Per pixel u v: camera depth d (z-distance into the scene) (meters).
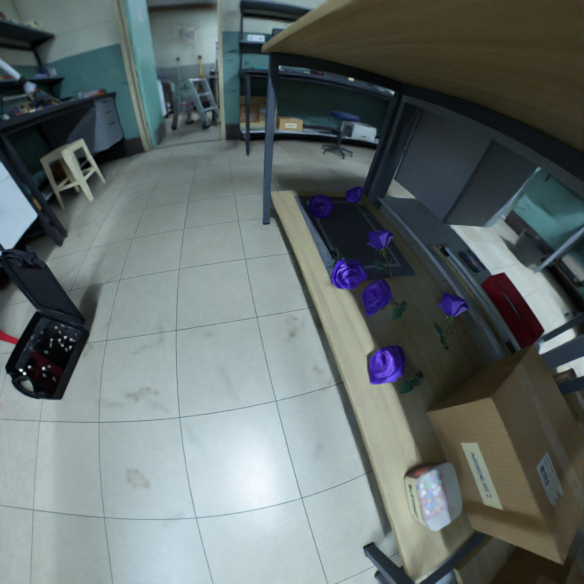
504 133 0.307
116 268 0.812
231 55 1.274
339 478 0.451
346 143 2.369
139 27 0.930
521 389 0.253
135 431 0.465
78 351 0.550
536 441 0.189
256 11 0.956
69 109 0.734
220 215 1.086
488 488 0.217
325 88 1.726
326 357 0.673
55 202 1.197
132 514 0.319
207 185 1.299
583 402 0.279
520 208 1.541
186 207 1.121
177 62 2.851
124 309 0.698
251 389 0.592
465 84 0.237
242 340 0.683
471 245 1.237
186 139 2.086
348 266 0.568
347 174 1.627
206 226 1.021
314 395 0.596
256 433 0.517
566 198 0.999
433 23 0.095
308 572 0.281
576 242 0.979
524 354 0.306
